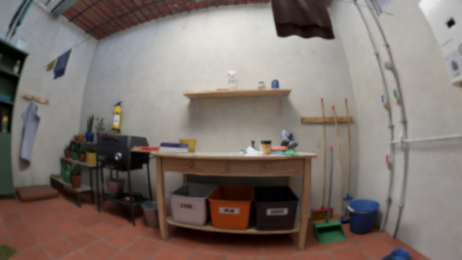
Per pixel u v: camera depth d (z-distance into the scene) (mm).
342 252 781
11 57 662
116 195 1407
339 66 1661
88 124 2052
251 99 1747
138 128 1889
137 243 945
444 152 417
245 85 1778
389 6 728
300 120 1646
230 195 1525
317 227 1193
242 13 1929
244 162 1091
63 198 1259
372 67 1188
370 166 1259
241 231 1062
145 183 1778
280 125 1668
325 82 1662
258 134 1686
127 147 1330
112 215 1304
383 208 943
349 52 1570
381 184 1046
